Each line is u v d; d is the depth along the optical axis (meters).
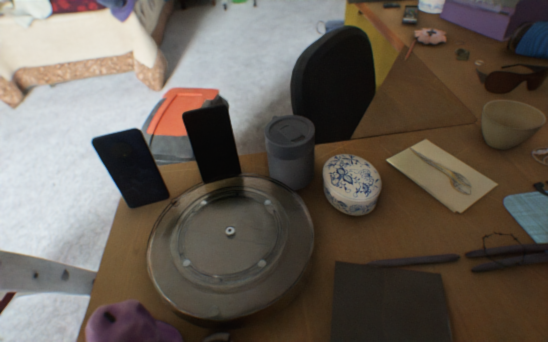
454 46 0.994
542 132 0.678
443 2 1.177
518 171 0.605
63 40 2.309
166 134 1.190
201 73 2.560
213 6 3.754
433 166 0.621
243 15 3.444
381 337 0.400
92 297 0.494
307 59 0.713
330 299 0.462
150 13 2.685
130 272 0.521
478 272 0.471
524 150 0.644
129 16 2.240
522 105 0.642
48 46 2.328
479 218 0.538
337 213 0.571
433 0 1.177
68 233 1.504
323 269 0.497
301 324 0.441
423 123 0.733
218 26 3.271
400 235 0.528
